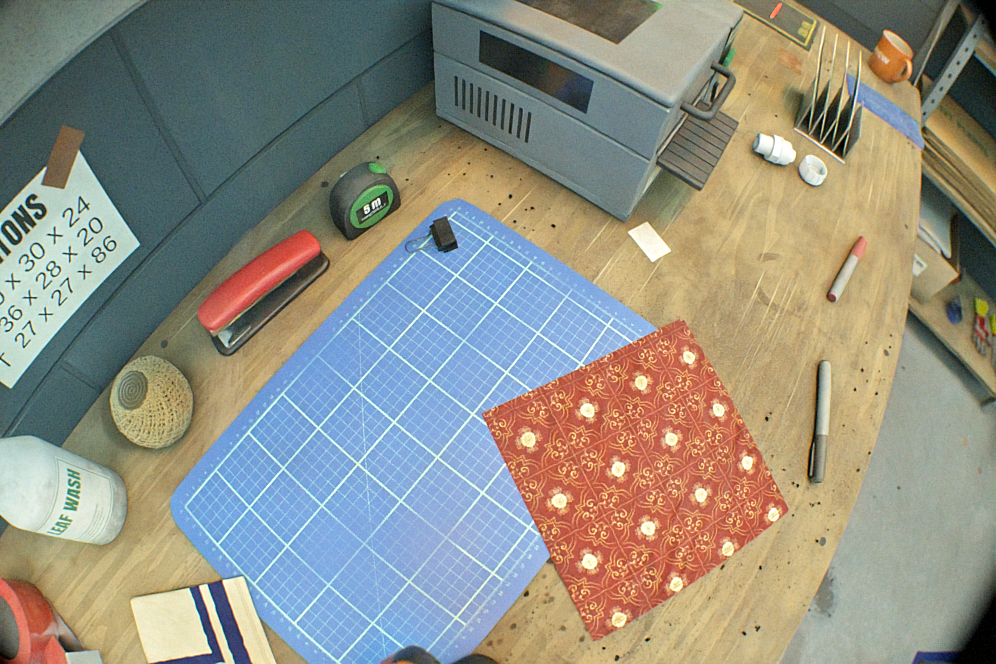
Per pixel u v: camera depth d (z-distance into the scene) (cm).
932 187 126.9
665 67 41.8
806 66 75.2
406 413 46.3
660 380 48.0
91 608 35.5
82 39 25.3
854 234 57.8
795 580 39.2
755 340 50.5
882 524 114.2
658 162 49.7
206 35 35.1
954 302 132.9
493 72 50.6
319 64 48.7
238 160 47.6
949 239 118.2
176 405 41.0
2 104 22.1
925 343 141.4
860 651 96.9
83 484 34.2
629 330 50.4
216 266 53.0
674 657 36.7
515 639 37.9
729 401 47.3
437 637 37.6
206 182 45.6
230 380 47.4
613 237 55.5
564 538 41.6
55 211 31.3
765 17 81.6
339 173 58.8
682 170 49.1
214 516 41.2
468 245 54.2
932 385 134.0
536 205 57.1
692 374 48.5
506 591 39.6
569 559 40.9
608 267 53.8
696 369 48.8
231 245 54.1
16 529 37.7
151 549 39.3
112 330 44.0
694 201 58.3
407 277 52.4
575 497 43.1
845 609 103.8
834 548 40.3
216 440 44.4
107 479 38.6
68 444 43.0
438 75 56.2
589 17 44.9
